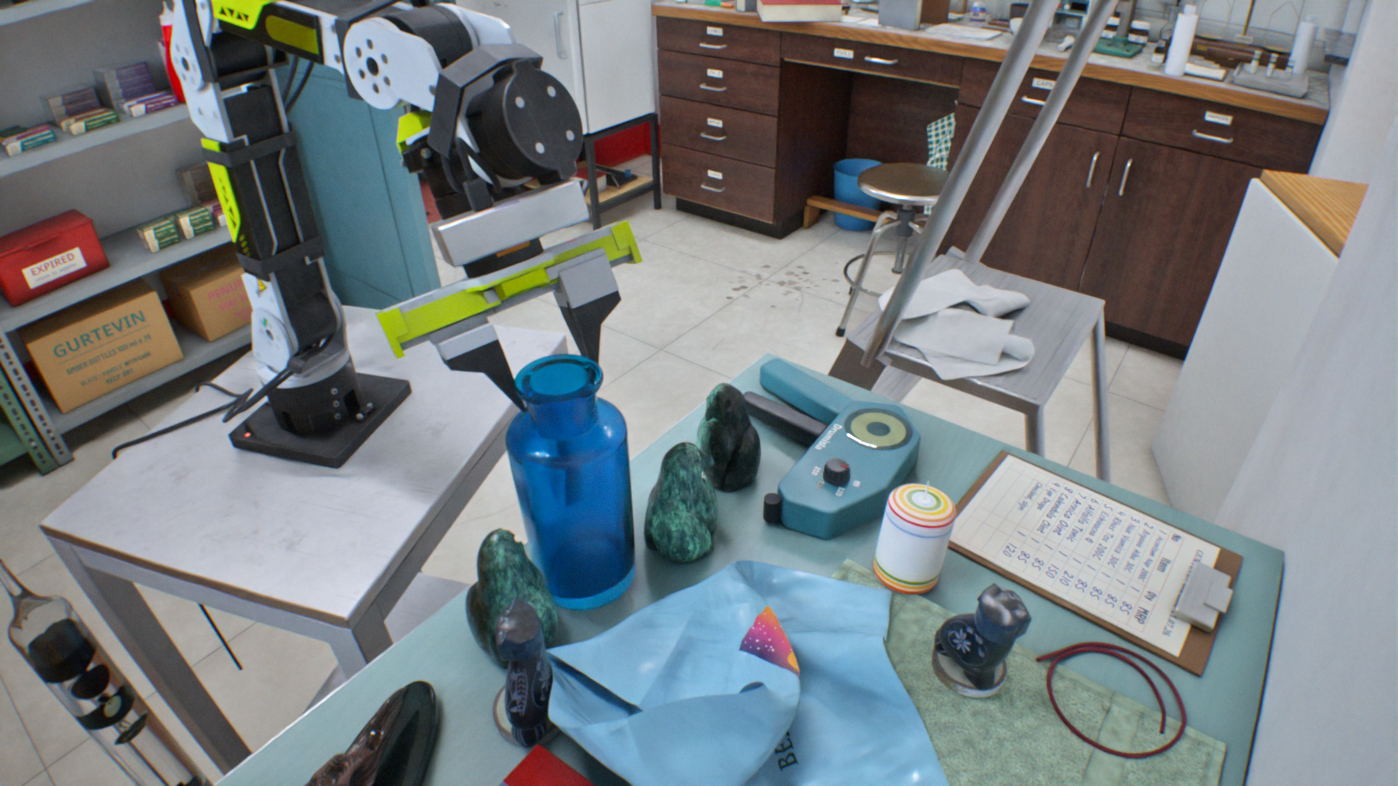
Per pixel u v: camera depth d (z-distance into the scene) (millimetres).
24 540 1689
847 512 675
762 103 2741
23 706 1317
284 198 666
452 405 848
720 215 3212
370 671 570
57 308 1799
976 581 644
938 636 572
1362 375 632
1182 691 547
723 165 2979
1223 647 578
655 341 2438
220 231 2104
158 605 1550
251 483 740
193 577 641
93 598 742
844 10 2666
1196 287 2137
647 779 449
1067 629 600
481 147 455
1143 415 2102
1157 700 542
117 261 1958
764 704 453
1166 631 589
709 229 3172
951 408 2135
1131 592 623
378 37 442
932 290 1019
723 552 673
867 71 2471
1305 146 1802
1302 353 1003
